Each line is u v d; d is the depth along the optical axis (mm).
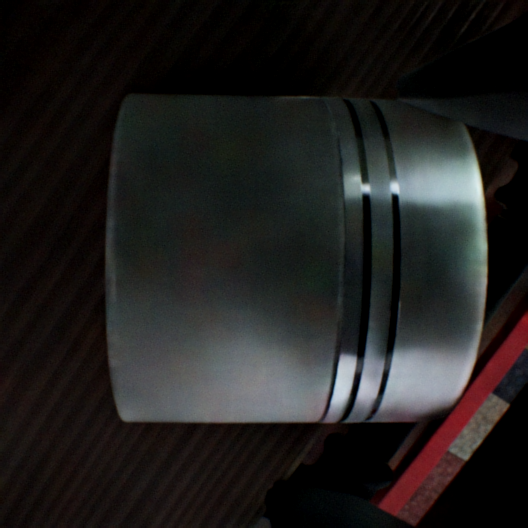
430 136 115
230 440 166
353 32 149
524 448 165
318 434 168
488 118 86
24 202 152
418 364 113
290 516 95
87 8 145
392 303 109
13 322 157
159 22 146
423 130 116
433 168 112
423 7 149
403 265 108
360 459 269
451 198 110
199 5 146
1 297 156
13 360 159
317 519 96
